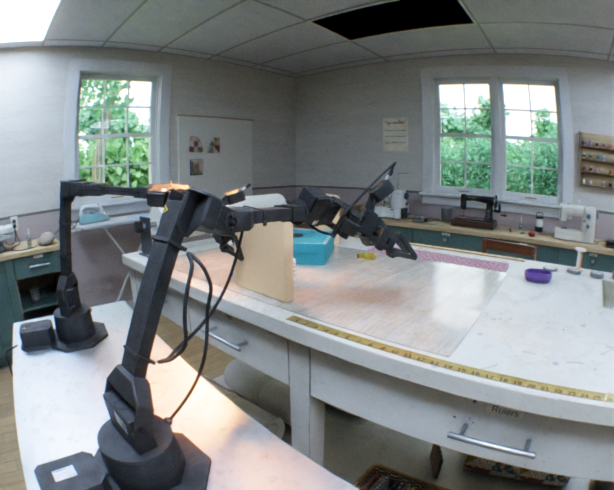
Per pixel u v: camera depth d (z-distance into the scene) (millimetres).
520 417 453
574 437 383
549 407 402
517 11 1754
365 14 2284
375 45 3018
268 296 891
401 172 3679
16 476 867
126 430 382
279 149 4352
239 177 3905
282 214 606
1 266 1675
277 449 524
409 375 565
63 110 2301
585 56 2091
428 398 567
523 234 2581
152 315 423
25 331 729
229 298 876
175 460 417
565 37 1886
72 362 722
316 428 803
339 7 2198
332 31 2684
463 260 1224
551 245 2290
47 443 424
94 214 2450
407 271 1099
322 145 4285
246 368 1574
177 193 481
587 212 2166
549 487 803
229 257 1290
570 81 2309
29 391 557
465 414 521
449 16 2115
